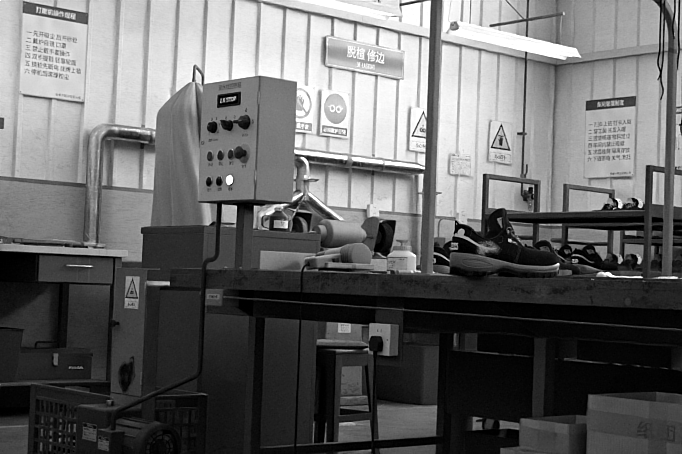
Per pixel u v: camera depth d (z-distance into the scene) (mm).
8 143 6954
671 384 4101
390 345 3527
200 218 6982
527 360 4547
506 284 3164
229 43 7921
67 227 7162
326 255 3808
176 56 7652
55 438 5008
